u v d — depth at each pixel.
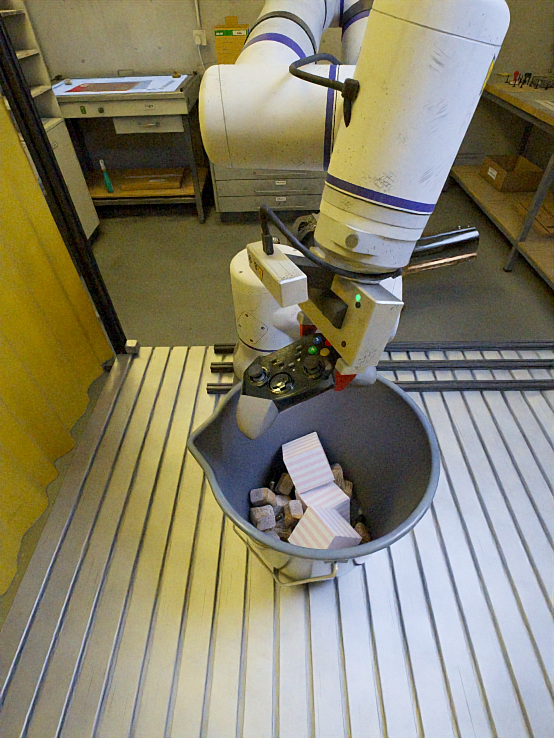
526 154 3.381
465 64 0.261
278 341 0.825
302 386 0.418
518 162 3.157
